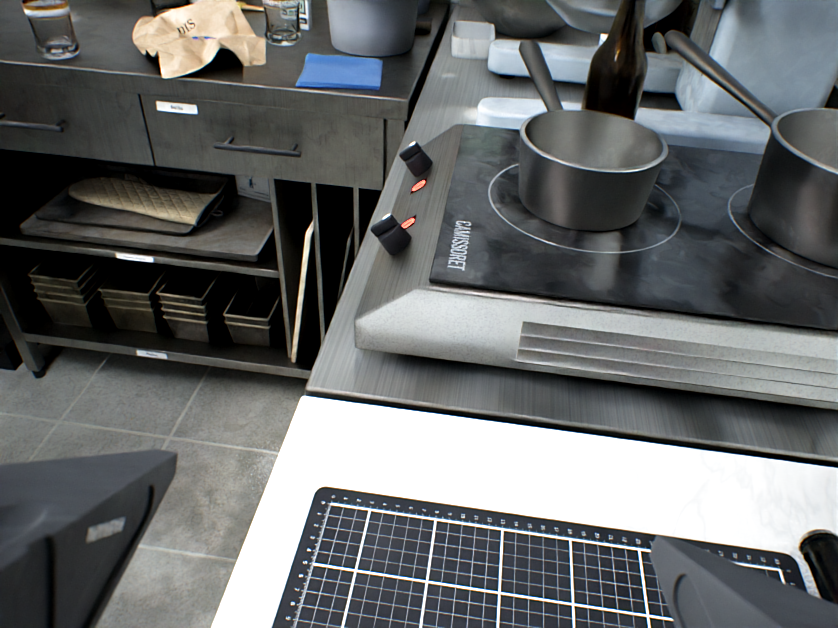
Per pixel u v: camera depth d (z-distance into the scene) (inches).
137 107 49.74
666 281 22.72
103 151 52.54
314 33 56.25
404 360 24.72
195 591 53.72
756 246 24.83
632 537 19.12
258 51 50.09
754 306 21.83
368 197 58.07
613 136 27.49
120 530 4.00
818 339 21.13
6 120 52.00
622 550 18.77
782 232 24.62
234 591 17.39
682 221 26.04
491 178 28.14
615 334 22.10
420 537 18.79
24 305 71.43
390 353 24.99
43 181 72.01
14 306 65.64
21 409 67.98
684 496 20.48
